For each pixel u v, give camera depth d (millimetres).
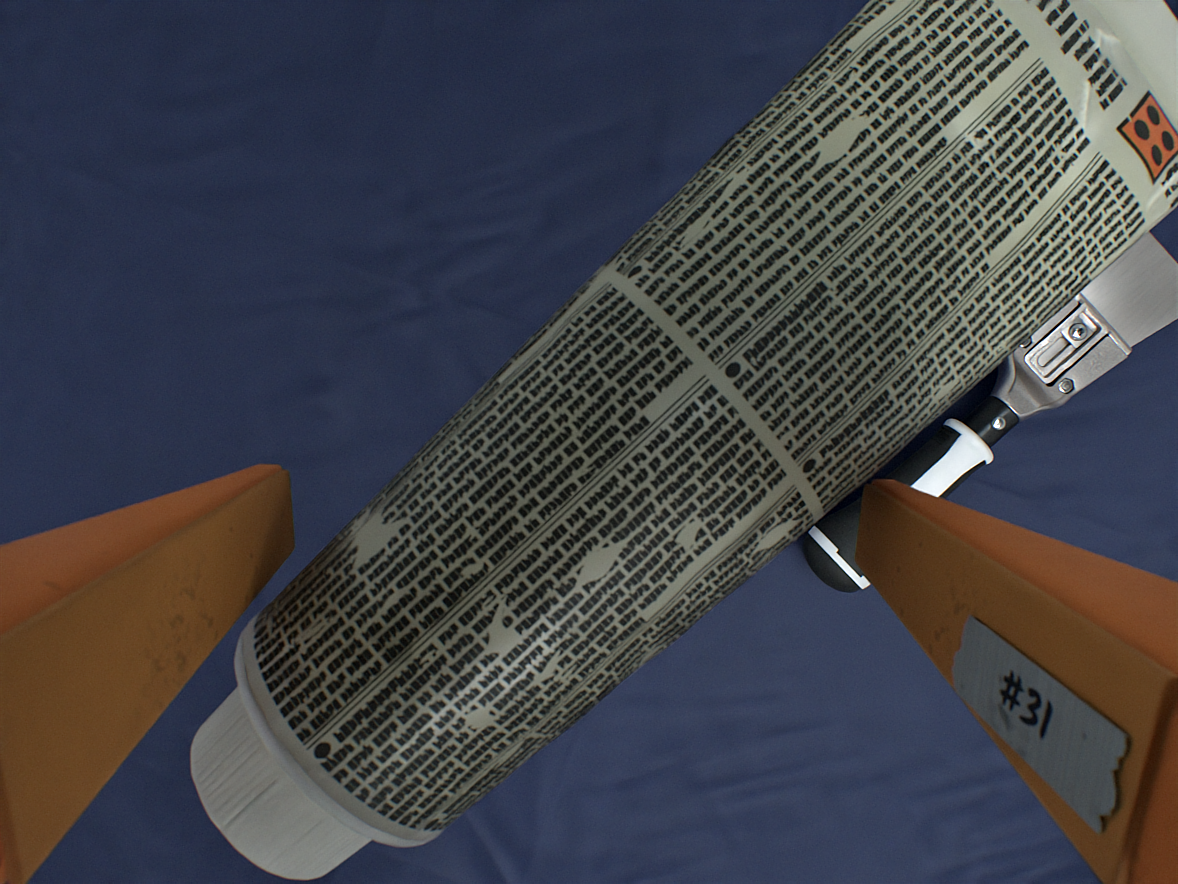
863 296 95
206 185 425
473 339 426
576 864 460
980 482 417
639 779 451
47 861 485
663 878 457
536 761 454
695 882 456
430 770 90
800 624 433
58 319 440
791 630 434
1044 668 70
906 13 102
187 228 429
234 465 444
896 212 96
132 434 446
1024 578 76
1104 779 61
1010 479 415
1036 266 103
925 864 445
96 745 67
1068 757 65
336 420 437
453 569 89
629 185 410
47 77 424
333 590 92
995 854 442
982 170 99
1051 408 389
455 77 409
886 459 104
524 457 91
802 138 98
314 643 90
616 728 448
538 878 463
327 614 91
